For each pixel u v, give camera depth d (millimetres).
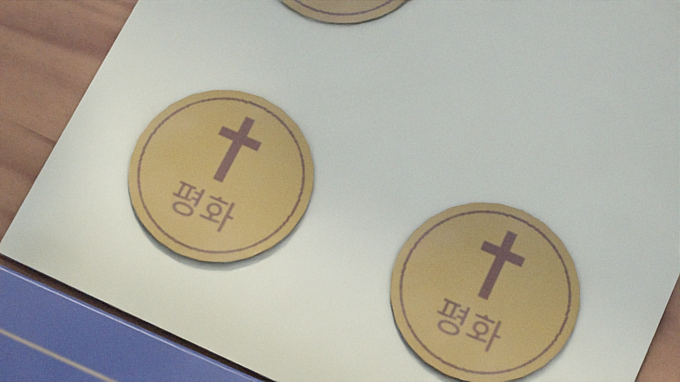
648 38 380
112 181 368
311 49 379
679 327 358
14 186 369
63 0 385
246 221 364
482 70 377
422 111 374
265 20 382
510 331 355
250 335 356
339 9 382
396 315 357
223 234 363
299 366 353
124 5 385
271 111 373
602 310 358
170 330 356
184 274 361
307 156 369
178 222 364
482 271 360
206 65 378
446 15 382
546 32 381
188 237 363
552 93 376
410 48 379
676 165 370
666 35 381
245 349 355
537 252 361
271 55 379
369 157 370
